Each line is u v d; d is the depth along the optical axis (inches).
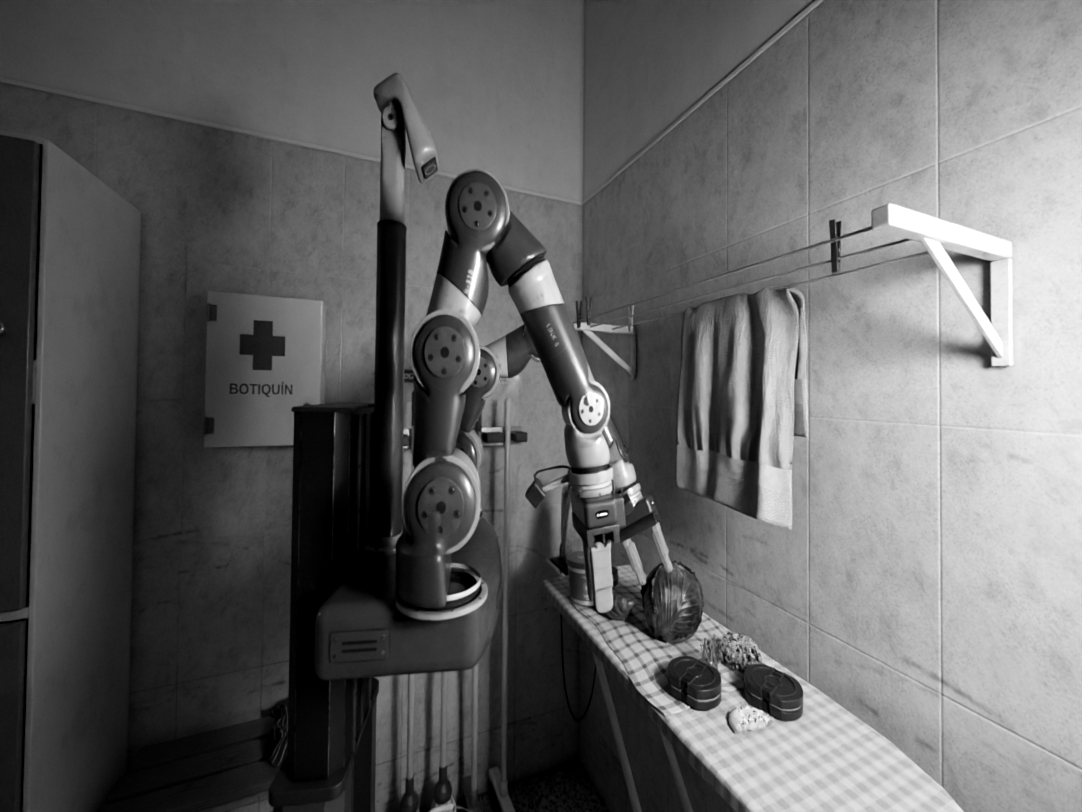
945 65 30.52
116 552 51.77
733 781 27.60
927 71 31.51
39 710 39.85
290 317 57.60
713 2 51.50
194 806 47.60
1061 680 25.00
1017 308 26.94
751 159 45.99
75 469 44.23
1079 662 24.39
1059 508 25.18
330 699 25.92
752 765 28.81
